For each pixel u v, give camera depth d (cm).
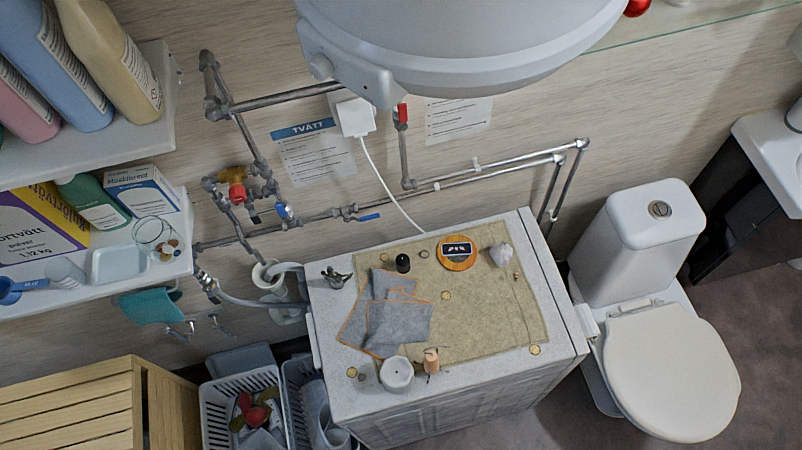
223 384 192.5
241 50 84.7
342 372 123.9
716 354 160.6
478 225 138.7
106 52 60.7
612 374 159.8
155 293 137.7
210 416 189.0
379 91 50.6
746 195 151.0
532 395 163.9
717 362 159.5
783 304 211.3
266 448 192.2
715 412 153.4
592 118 127.0
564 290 129.8
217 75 83.4
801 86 138.6
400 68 48.5
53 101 65.3
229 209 115.6
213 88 77.2
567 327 125.6
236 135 101.3
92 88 67.4
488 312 128.1
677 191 146.1
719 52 116.9
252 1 77.7
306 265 136.7
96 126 70.4
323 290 133.4
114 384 151.9
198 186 111.9
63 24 58.6
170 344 183.5
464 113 112.9
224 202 113.2
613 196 147.1
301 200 126.3
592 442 192.6
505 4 42.3
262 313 180.1
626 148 143.9
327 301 132.0
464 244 135.2
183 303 158.3
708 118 140.9
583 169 148.2
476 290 130.8
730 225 160.7
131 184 96.4
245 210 124.0
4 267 103.5
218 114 74.8
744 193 151.5
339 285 131.3
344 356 125.6
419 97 105.0
